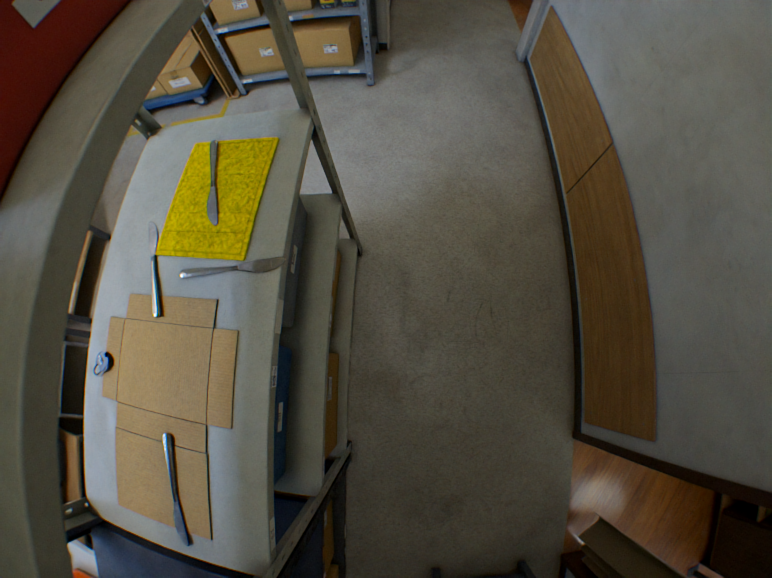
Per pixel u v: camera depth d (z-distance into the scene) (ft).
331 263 2.807
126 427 1.302
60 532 0.273
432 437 3.919
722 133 1.609
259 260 1.560
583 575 2.769
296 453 2.376
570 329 4.298
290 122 1.815
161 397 1.361
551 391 4.069
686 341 2.130
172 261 1.568
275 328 1.495
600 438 3.253
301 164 1.749
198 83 4.766
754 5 0.916
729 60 1.335
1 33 0.227
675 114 2.099
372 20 5.011
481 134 5.169
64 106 0.435
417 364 4.171
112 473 1.227
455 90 5.463
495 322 4.323
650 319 2.625
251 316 1.495
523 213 4.768
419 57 5.736
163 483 1.235
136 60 0.463
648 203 2.676
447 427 3.954
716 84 1.540
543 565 3.357
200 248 1.574
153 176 1.729
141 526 1.154
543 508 3.619
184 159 1.757
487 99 5.417
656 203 2.551
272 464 1.369
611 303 3.334
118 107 0.456
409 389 4.085
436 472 3.792
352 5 3.830
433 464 3.822
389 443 3.894
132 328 1.452
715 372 1.757
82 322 4.205
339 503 3.297
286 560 1.341
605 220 3.466
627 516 3.502
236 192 1.663
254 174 1.693
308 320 2.673
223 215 1.625
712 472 1.551
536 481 3.734
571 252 4.418
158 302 1.474
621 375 3.013
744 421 1.385
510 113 5.333
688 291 2.146
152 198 1.682
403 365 4.167
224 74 4.916
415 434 3.929
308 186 4.858
